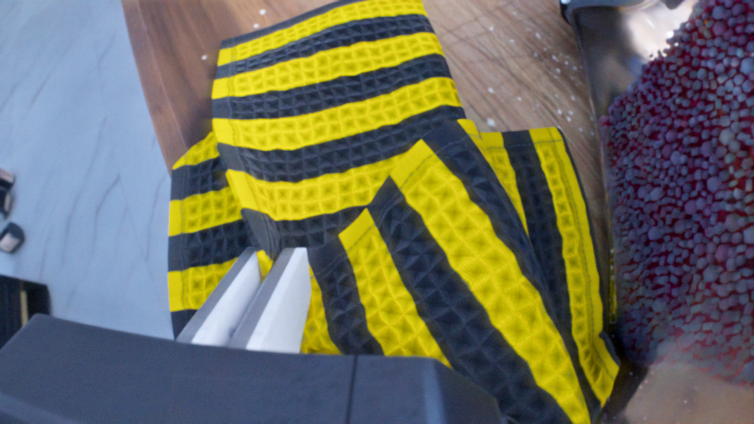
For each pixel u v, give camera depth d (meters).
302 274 0.115
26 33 1.501
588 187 0.153
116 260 1.038
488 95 0.170
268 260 0.115
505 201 0.110
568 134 0.162
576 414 0.076
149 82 0.179
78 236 1.067
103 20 1.453
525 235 0.109
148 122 1.211
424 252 0.108
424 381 0.052
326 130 0.155
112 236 1.066
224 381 0.051
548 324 0.091
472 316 0.093
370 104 0.159
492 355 0.087
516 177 0.151
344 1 0.179
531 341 0.087
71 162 1.169
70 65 1.357
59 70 1.353
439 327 0.096
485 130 0.163
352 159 0.151
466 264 0.100
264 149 0.144
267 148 0.146
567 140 0.161
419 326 0.099
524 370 0.083
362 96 0.160
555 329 0.091
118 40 1.385
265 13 0.193
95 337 0.056
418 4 0.177
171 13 0.199
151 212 1.091
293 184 0.145
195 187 0.151
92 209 1.100
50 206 1.108
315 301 0.129
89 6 1.515
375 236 0.125
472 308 0.094
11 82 1.363
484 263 0.098
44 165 1.171
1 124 1.268
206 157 0.154
